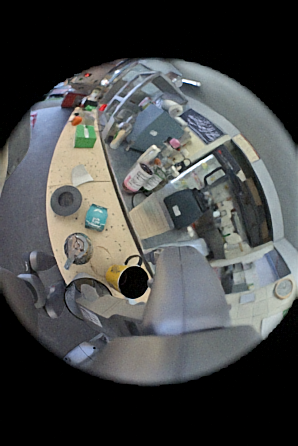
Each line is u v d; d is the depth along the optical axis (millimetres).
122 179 418
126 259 296
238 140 793
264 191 776
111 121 343
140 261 237
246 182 1081
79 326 384
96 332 452
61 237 200
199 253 52
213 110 746
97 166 365
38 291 102
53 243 176
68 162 262
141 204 320
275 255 1033
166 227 274
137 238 371
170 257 57
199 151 1442
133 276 266
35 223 516
